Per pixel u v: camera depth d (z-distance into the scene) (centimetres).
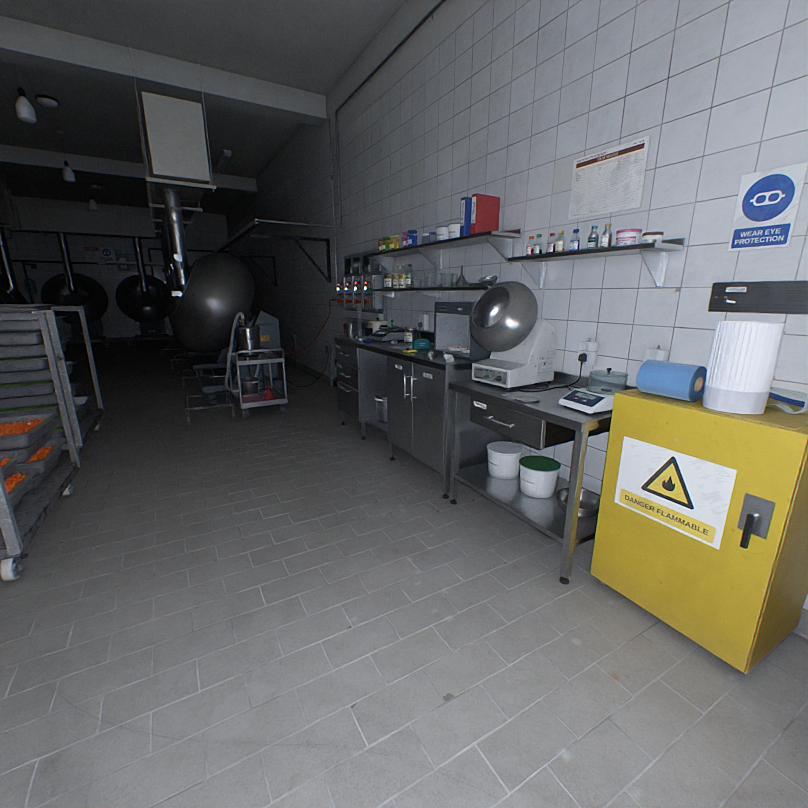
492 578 198.2
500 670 149.8
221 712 134.2
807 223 148.1
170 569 203.8
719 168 168.4
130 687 142.6
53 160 698.0
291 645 159.9
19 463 232.7
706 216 174.6
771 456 128.4
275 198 746.5
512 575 200.3
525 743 125.2
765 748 124.1
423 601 183.1
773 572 133.8
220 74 440.9
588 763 119.9
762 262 160.5
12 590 189.0
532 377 234.3
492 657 154.9
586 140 216.5
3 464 213.8
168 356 901.2
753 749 123.8
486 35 266.1
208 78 436.6
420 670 149.4
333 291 559.2
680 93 176.8
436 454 273.0
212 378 559.6
